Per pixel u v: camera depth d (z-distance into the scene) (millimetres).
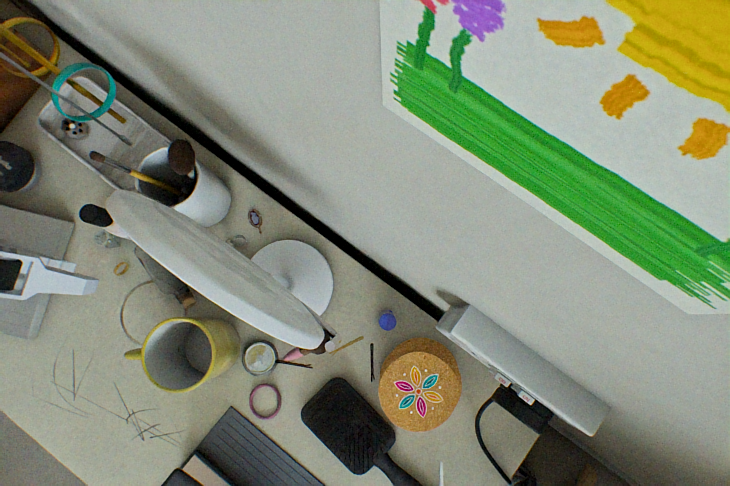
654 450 373
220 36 163
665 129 62
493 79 78
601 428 508
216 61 199
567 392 327
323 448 502
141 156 539
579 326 187
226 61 188
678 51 50
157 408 505
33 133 548
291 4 105
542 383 328
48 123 543
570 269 137
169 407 505
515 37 65
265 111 222
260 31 133
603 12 52
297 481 494
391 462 490
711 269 84
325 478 497
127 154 539
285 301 281
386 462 489
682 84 54
